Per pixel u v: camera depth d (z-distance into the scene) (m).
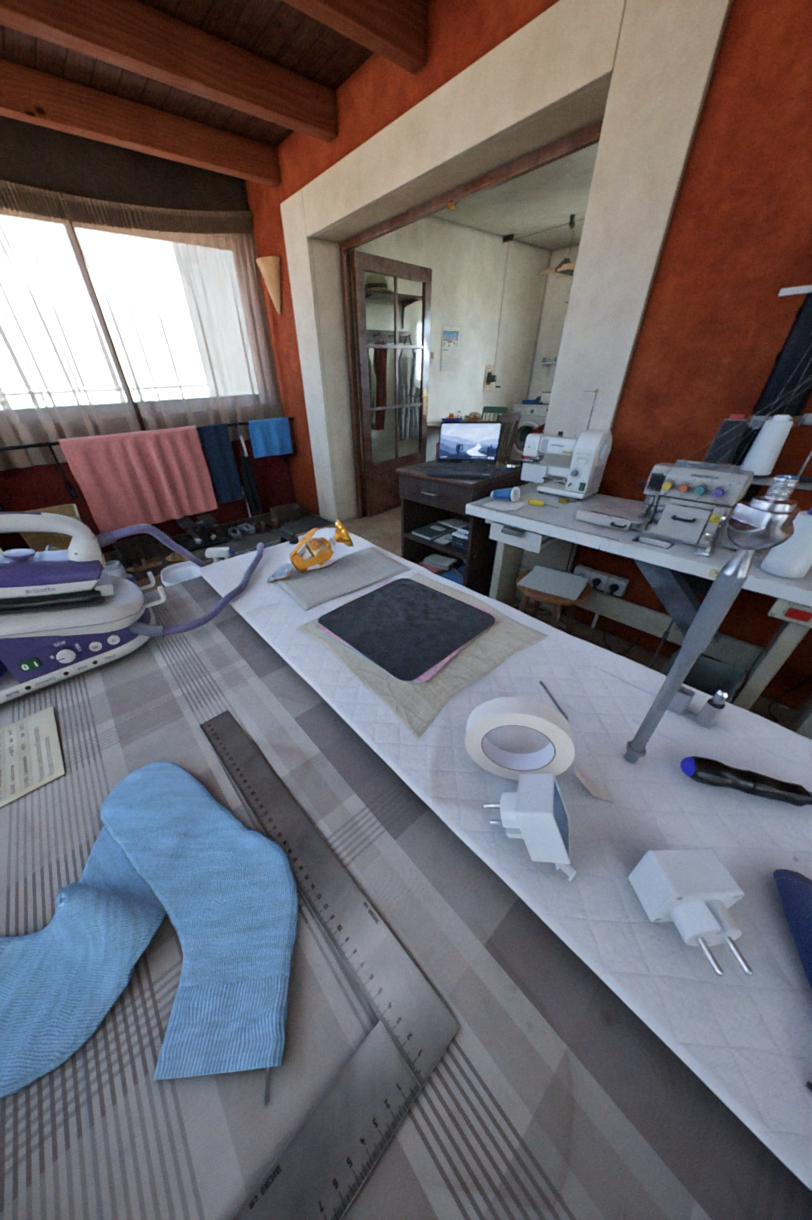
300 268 2.750
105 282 2.593
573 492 1.584
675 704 0.445
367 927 0.300
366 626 0.613
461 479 1.690
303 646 0.591
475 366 4.685
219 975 0.277
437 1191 0.203
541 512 1.467
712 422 1.405
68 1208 0.204
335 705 0.481
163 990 0.276
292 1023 0.260
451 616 0.629
